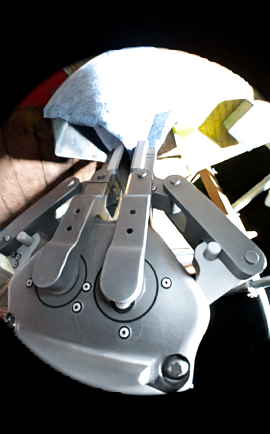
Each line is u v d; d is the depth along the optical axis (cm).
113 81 11.1
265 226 1137.2
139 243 5.3
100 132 16.2
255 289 70.0
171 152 33.5
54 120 56.7
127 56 13.1
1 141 80.6
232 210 79.9
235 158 459.9
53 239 5.8
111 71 11.6
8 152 89.2
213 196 87.9
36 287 5.3
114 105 10.2
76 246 5.6
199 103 24.6
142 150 9.8
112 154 10.7
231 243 5.4
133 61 12.9
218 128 29.5
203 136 30.9
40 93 64.2
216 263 5.8
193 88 22.3
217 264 5.7
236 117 25.5
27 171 106.8
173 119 17.1
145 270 5.3
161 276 5.1
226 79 20.8
